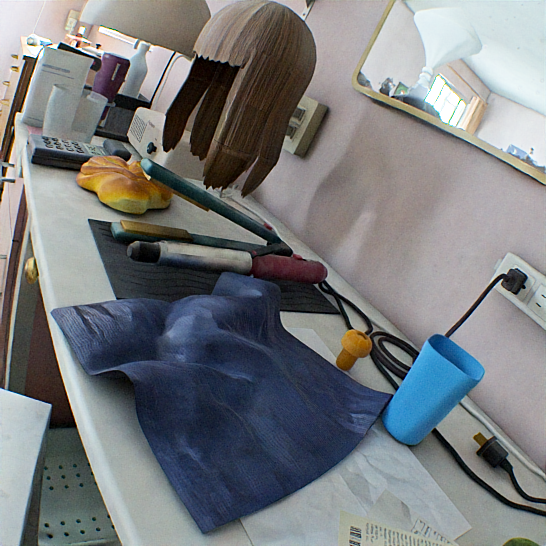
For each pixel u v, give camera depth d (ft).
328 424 1.223
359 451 1.195
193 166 3.024
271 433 1.088
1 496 0.954
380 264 2.305
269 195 3.041
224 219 2.435
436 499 1.123
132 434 0.912
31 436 1.185
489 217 1.843
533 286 1.579
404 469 1.197
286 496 0.941
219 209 1.794
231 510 0.819
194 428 0.944
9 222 2.660
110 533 2.815
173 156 2.893
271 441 1.072
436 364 1.193
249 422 1.099
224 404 1.072
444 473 1.254
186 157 2.952
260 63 1.794
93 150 2.226
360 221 2.426
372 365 1.699
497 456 1.362
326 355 1.607
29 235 2.217
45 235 1.451
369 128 2.406
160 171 1.560
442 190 2.039
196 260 1.536
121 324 1.151
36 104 2.807
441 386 1.191
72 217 1.662
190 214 2.272
